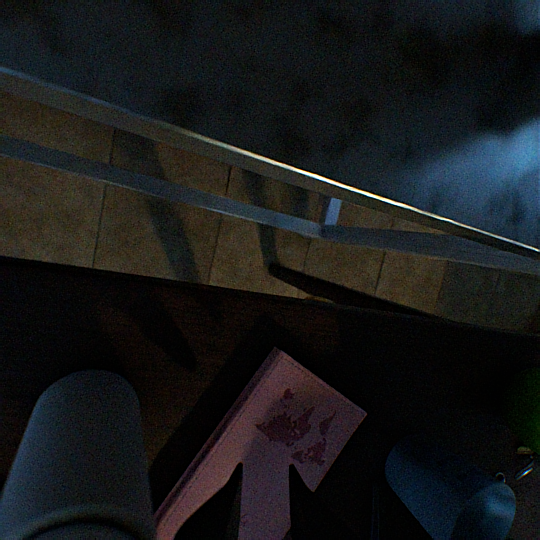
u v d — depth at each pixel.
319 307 0.262
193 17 0.170
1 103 0.794
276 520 0.262
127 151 0.902
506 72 0.248
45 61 0.152
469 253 0.585
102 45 0.159
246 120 0.187
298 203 1.102
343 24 0.199
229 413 0.244
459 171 0.248
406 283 1.319
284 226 0.945
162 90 0.170
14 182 0.827
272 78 0.189
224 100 0.182
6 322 0.189
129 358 0.216
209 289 0.230
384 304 0.629
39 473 0.126
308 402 0.256
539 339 0.366
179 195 0.832
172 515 0.231
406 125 0.225
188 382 0.233
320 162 0.207
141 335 0.216
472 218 0.260
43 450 0.138
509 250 0.346
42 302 0.194
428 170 0.238
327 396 0.262
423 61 0.222
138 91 0.167
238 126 0.186
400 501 0.328
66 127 0.846
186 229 0.988
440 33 0.223
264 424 0.245
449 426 0.336
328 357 0.272
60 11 0.151
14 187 0.829
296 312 0.254
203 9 0.171
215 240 1.024
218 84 0.179
